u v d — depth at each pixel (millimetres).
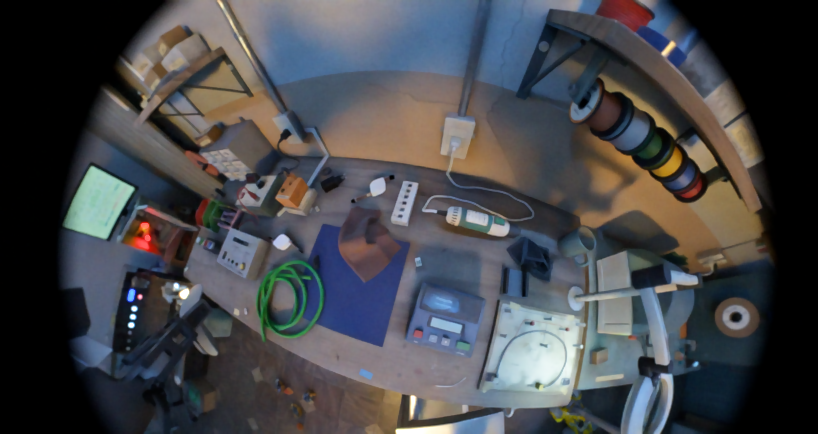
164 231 694
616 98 96
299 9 114
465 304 354
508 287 414
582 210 464
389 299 406
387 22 157
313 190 466
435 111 334
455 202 485
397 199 457
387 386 350
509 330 376
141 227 487
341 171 521
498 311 390
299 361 1080
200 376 920
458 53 198
